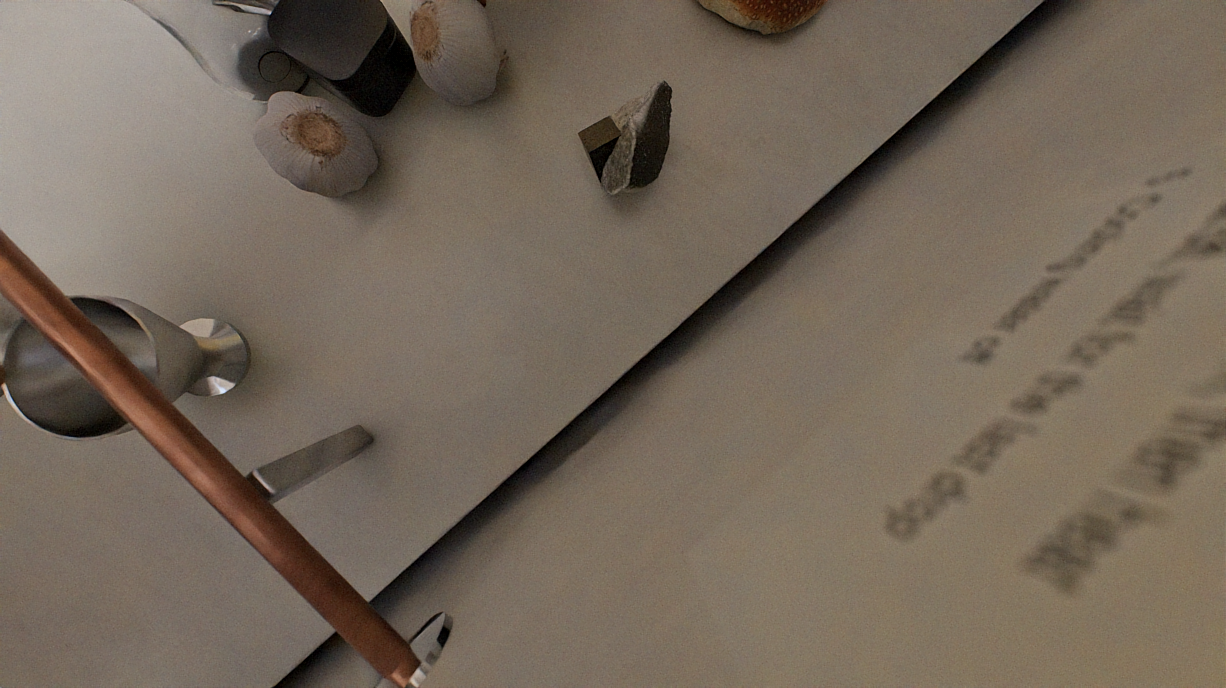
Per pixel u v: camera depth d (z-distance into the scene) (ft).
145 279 0.653
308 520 0.674
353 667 0.639
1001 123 0.538
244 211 0.662
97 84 0.645
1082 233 0.250
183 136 0.654
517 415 0.694
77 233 0.646
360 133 0.598
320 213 0.669
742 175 0.714
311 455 0.541
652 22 0.701
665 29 0.702
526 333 0.693
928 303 0.316
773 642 0.179
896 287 0.375
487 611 0.442
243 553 0.668
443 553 0.854
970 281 0.300
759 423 0.352
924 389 0.238
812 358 0.380
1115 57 0.445
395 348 0.680
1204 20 0.369
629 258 0.703
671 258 0.708
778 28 0.686
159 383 0.498
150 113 0.650
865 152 0.728
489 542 0.665
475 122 0.684
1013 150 0.438
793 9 0.653
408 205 0.678
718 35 0.709
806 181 0.722
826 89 0.722
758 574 0.215
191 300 0.658
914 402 0.235
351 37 0.547
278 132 0.521
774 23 0.672
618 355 0.704
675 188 0.707
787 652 0.171
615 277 0.702
